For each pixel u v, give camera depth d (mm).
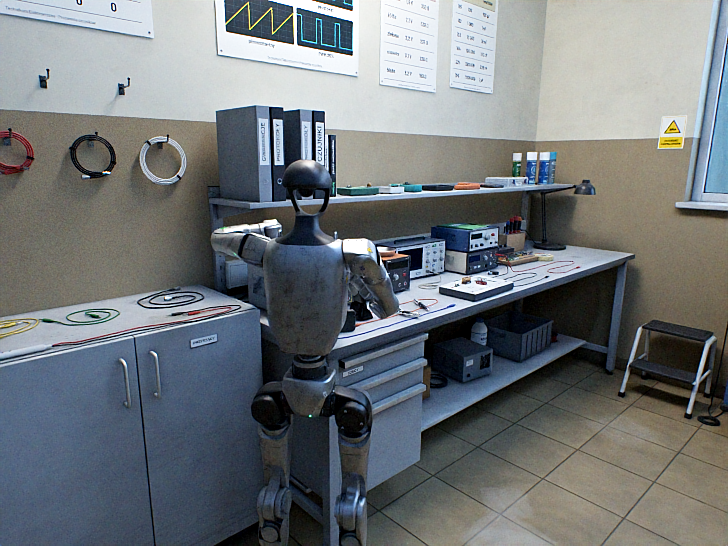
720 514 1941
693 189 2951
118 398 1374
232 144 1787
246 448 1695
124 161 1703
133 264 1780
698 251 2870
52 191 1575
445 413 2329
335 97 2258
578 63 3202
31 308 1590
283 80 2065
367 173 2467
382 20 2362
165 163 1797
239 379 1630
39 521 1290
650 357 3143
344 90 2286
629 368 2917
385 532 1836
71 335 1378
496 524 1880
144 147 1717
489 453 2336
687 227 2893
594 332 3380
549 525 1876
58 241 1610
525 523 1886
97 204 1669
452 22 2695
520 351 2906
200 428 1563
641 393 2952
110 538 1425
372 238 2565
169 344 1448
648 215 3033
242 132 1725
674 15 2789
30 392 1227
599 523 1888
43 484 1282
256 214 2084
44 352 1256
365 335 1600
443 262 2465
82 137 1592
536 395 2918
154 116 1745
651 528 1864
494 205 3270
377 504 1985
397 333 1663
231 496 1686
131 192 1735
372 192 2099
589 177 3255
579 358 3471
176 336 1458
